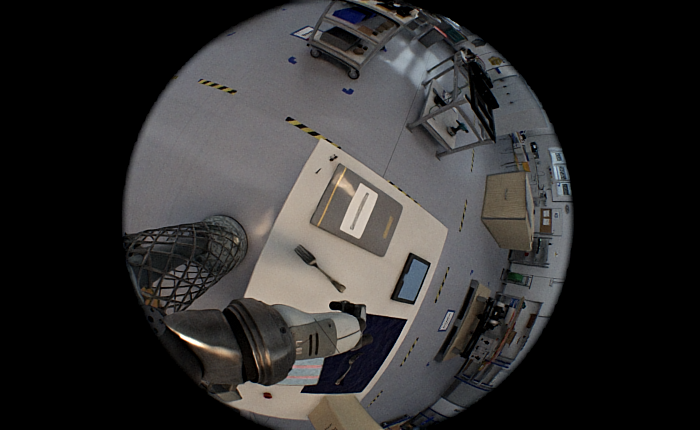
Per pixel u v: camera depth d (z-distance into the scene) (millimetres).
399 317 545
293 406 373
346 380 462
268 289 373
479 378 2348
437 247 615
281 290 386
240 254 930
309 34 1207
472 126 1261
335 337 117
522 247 2411
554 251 2240
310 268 416
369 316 491
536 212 3264
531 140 3663
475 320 2411
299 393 389
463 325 2180
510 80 1690
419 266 553
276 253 382
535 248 2943
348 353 463
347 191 449
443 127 1696
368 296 488
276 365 68
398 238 529
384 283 511
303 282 409
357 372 480
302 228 408
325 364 431
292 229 398
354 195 453
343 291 450
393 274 525
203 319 60
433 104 1641
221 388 65
